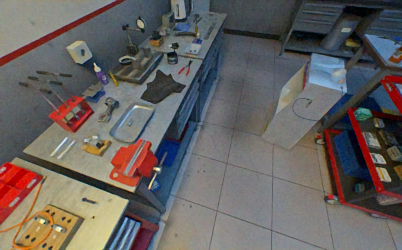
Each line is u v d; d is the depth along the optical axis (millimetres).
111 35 1070
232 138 1802
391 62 1147
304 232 1256
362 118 1310
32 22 668
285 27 3029
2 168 654
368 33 2303
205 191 1450
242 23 3247
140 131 776
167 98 954
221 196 1423
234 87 2355
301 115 1343
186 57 1277
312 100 1187
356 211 1345
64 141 763
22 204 598
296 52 2972
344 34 2454
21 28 640
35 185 635
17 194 583
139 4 1257
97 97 944
